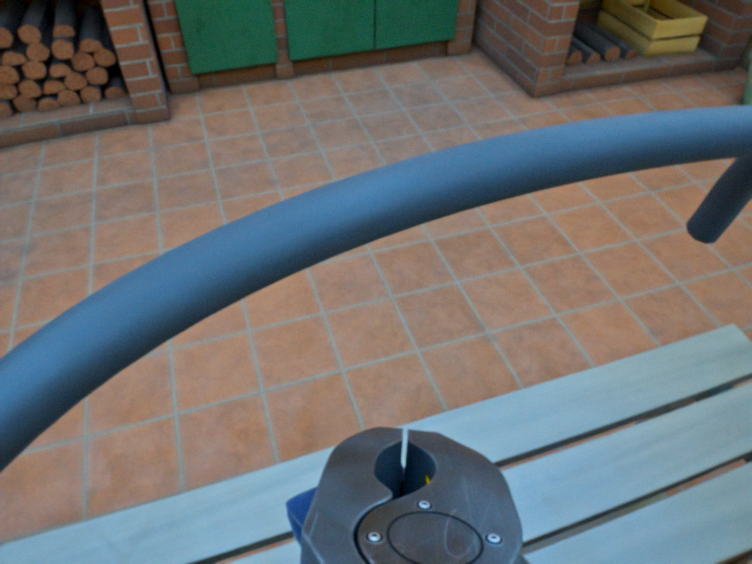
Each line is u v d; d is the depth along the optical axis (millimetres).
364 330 1477
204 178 1963
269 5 2240
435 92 2412
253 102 2348
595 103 2344
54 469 1203
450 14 2500
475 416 787
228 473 1200
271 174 1982
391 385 1355
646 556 654
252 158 2053
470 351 1429
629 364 851
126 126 2212
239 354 1422
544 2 2138
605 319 1506
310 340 1453
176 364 1401
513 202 1868
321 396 1334
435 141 2136
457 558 145
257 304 1543
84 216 1814
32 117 2136
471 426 776
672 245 1716
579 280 1609
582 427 776
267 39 2332
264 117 2261
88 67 2125
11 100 2159
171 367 1395
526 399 807
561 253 1690
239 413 1302
